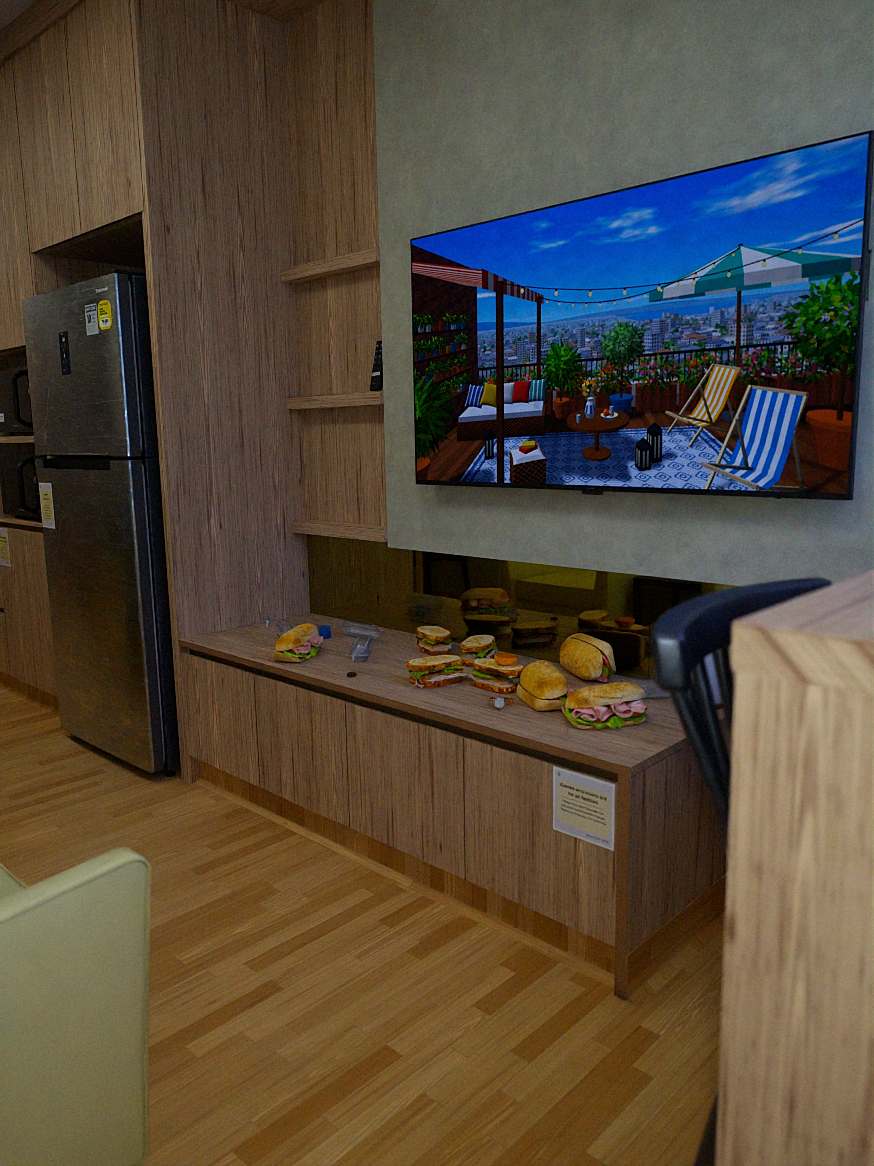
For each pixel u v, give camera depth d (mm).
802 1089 703
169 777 3184
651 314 2132
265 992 1941
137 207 2834
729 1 1969
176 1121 1578
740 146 1995
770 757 685
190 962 2057
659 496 2255
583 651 2405
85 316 2979
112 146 2891
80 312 2999
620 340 2200
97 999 1221
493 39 2421
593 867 1907
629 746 1918
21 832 2757
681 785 1976
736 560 2134
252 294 3098
